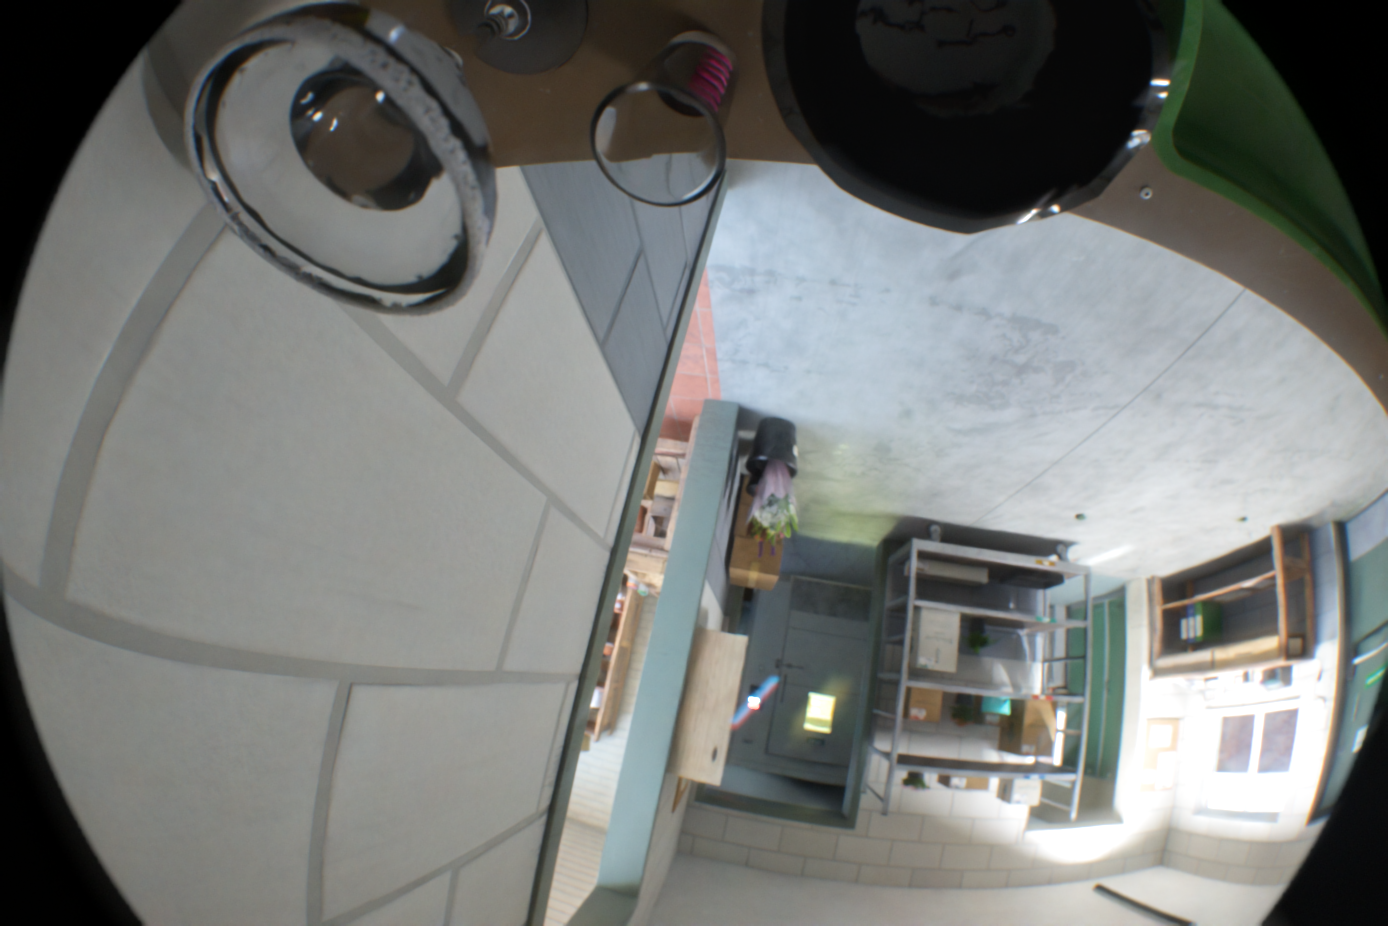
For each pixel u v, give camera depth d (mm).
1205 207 138
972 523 2870
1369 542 988
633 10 146
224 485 160
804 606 5232
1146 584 3103
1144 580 3110
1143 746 2627
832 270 1311
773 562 2690
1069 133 115
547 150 221
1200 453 1524
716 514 1941
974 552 2805
